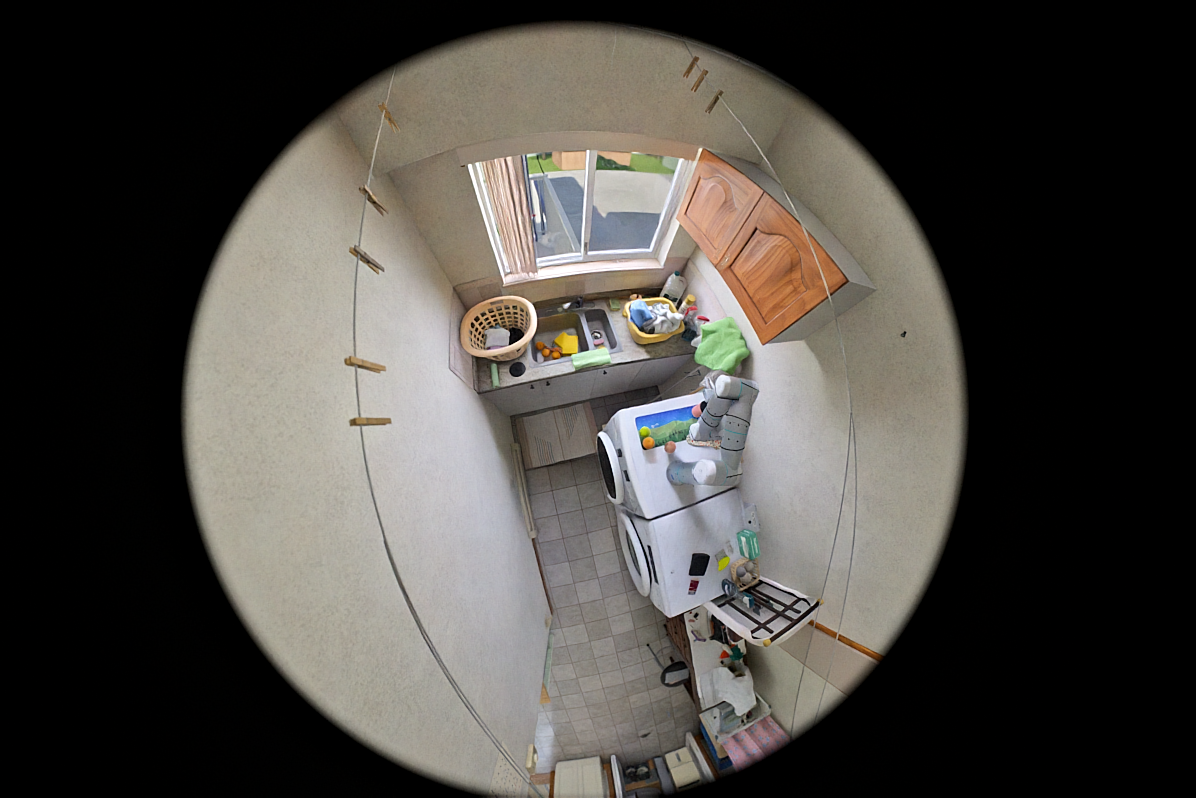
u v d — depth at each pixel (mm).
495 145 504
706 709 873
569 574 1881
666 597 1029
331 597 217
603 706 1404
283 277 210
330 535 270
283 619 121
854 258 391
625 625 1727
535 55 218
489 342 1368
